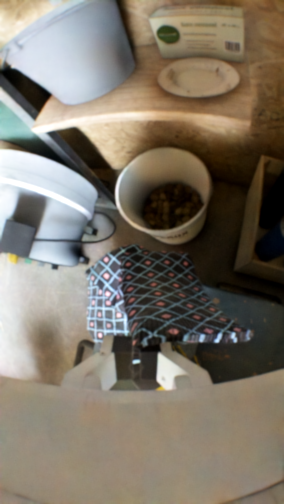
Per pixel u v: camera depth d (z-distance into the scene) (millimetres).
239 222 753
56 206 551
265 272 537
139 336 93
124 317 244
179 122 506
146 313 122
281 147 438
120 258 237
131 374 89
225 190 780
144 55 246
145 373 89
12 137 510
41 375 972
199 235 798
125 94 241
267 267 453
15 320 1065
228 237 762
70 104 276
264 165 478
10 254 443
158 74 229
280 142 421
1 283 1137
